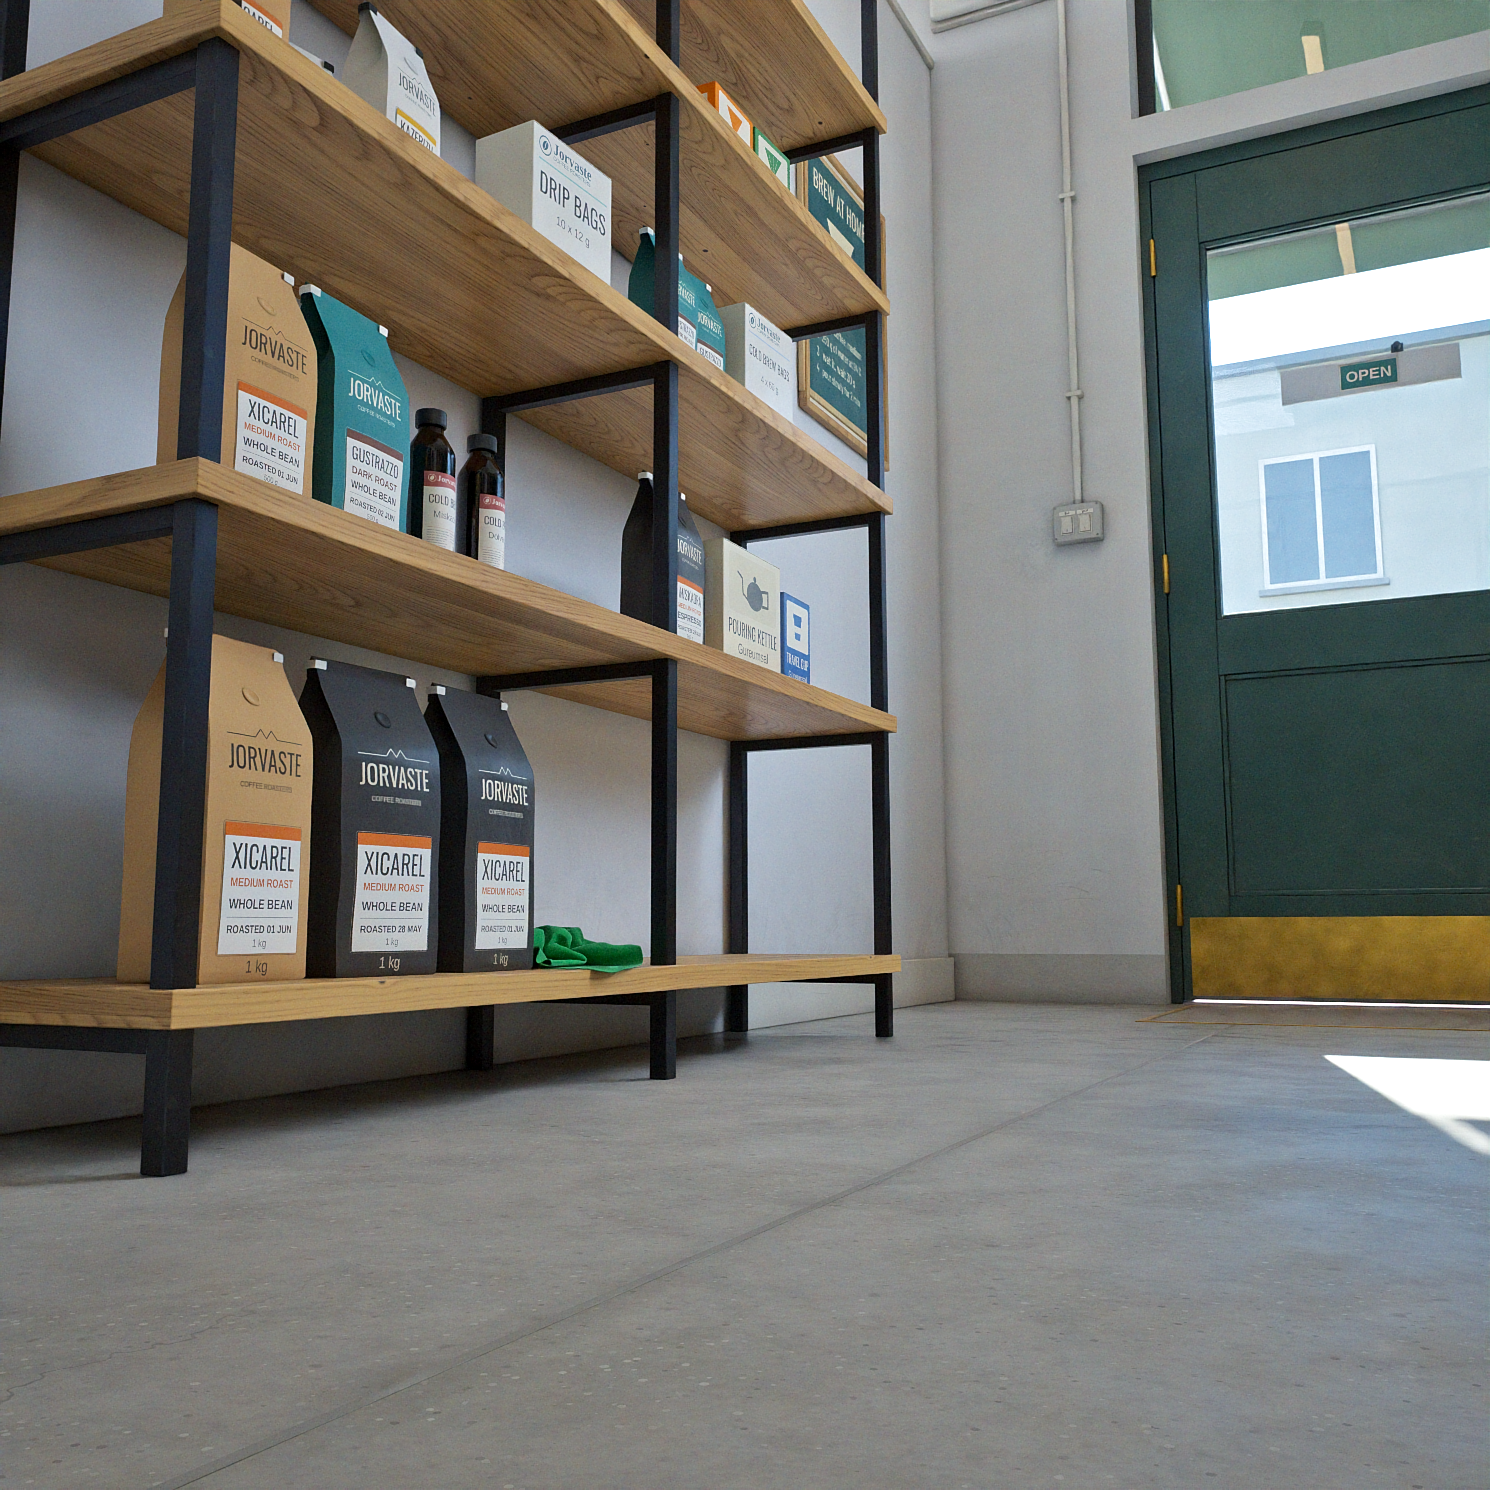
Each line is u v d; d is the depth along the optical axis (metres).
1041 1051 2.147
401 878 1.399
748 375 2.170
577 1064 1.958
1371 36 4.375
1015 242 3.851
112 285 1.459
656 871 1.791
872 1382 0.584
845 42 3.427
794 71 2.479
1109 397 3.684
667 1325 0.669
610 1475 0.485
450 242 1.551
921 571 3.696
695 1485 0.476
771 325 2.251
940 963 3.589
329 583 1.425
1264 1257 0.804
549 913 2.092
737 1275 0.765
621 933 2.268
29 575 1.353
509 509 2.063
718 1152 1.185
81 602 1.403
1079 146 3.800
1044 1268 0.779
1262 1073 1.816
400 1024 1.785
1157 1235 0.862
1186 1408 0.552
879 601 2.532
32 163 1.383
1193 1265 0.785
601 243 1.792
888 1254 0.813
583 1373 0.597
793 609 2.300
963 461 3.846
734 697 2.133
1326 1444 0.513
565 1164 1.126
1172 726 3.580
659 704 1.818
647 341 1.814
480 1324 0.671
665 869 1.786
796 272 2.453
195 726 1.125
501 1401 0.562
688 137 2.034
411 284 1.652
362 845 1.359
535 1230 0.880
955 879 3.721
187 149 1.365
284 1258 0.807
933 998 3.526
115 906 1.417
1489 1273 0.765
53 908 1.354
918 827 3.556
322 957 1.341
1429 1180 1.047
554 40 1.811
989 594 3.769
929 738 3.673
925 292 3.867
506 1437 0.522
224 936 1.207
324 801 1.361
